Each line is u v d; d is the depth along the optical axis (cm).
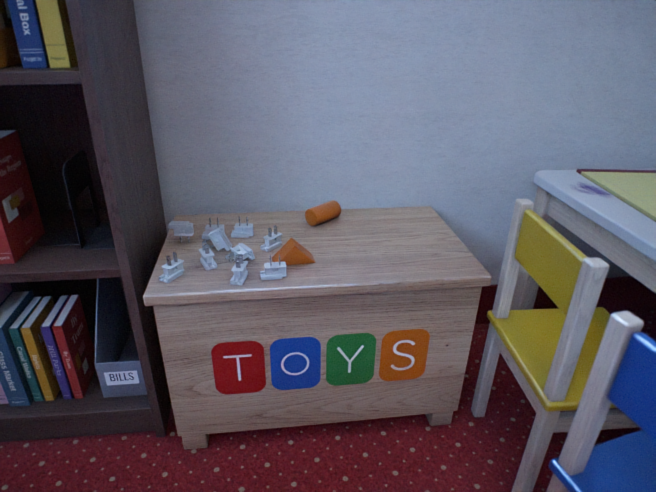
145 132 96.8
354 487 91.2
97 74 69.3
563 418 77.3
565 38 106.4
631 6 105.0
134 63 90.2
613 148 120.9
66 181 82.6
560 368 71.4
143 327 88.7
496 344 96.2
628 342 52.2
